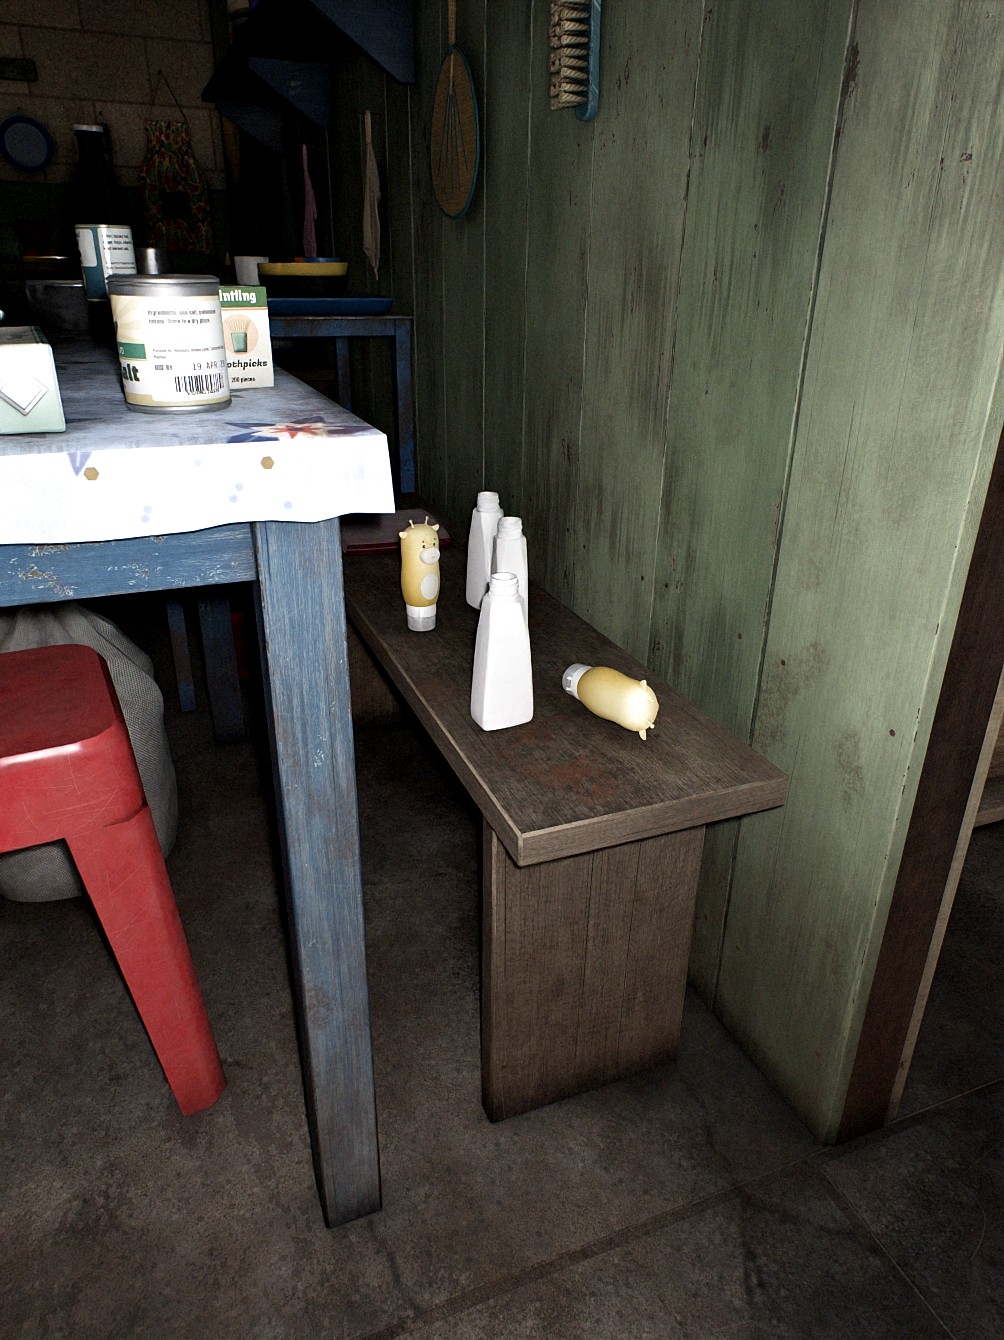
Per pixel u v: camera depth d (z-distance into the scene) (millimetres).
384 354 2041
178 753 1674
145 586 576
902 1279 825
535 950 885
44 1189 892
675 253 950
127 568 568
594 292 1120
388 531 1422
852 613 782
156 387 590
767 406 845
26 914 1261
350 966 742
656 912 928
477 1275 821
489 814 767
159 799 1321
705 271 904
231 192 3953
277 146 2731
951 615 697
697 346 934
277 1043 1060
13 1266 824
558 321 1223
